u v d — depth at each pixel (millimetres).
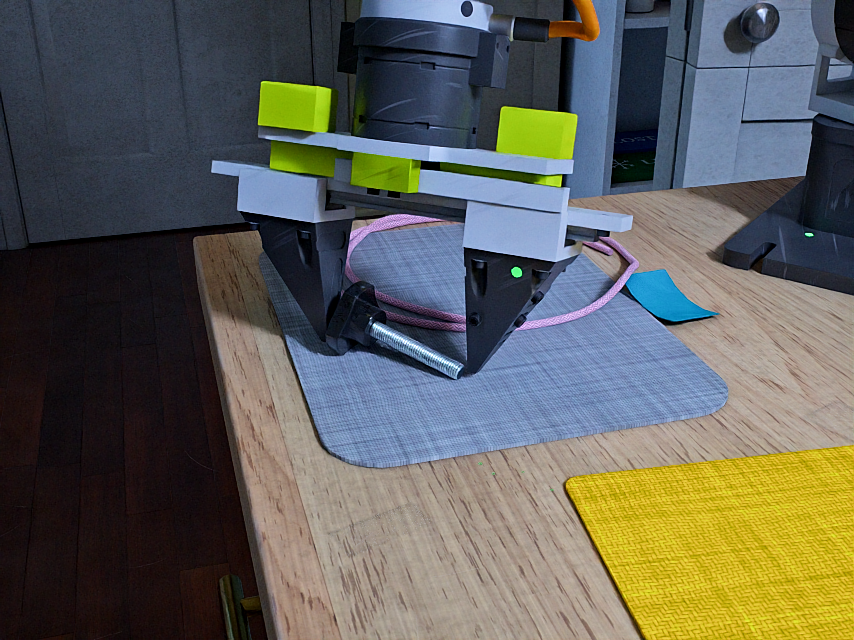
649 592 341
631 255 600
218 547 1766
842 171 602
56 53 2827
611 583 348
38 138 2906
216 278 583
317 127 454
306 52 3015
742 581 346
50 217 3011
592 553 363
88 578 1693
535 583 348
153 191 3065
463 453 418
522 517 382
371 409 448
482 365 466
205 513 1853
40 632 1580
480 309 449
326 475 406
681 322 531
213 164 492
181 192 3090
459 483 401
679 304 548
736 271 592
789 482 399
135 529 1811
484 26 435
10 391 2253
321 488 398
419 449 419
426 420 439
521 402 453
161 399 2221
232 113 3035
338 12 2977
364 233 630
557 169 429
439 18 420
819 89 618
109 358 2392
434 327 516
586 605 339
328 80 3053
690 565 354
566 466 412
